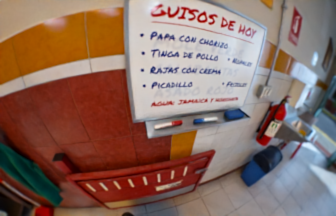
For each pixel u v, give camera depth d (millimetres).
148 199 896
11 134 260
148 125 466
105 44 286
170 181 780
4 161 213
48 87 274
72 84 310
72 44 244
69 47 245
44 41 194
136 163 652
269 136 795
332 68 1165
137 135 533
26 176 316
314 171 1258
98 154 522
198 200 1146
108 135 479
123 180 600
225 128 733
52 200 454
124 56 329
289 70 639
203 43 372
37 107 285
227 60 441
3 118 210
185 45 360
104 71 334
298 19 393
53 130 362
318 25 458
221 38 376
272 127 752
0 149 203
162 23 297
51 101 303
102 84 353
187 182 897
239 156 1168
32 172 373
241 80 529
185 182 882
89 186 542
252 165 1174
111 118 438
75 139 428
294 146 1861
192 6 284
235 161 1218
